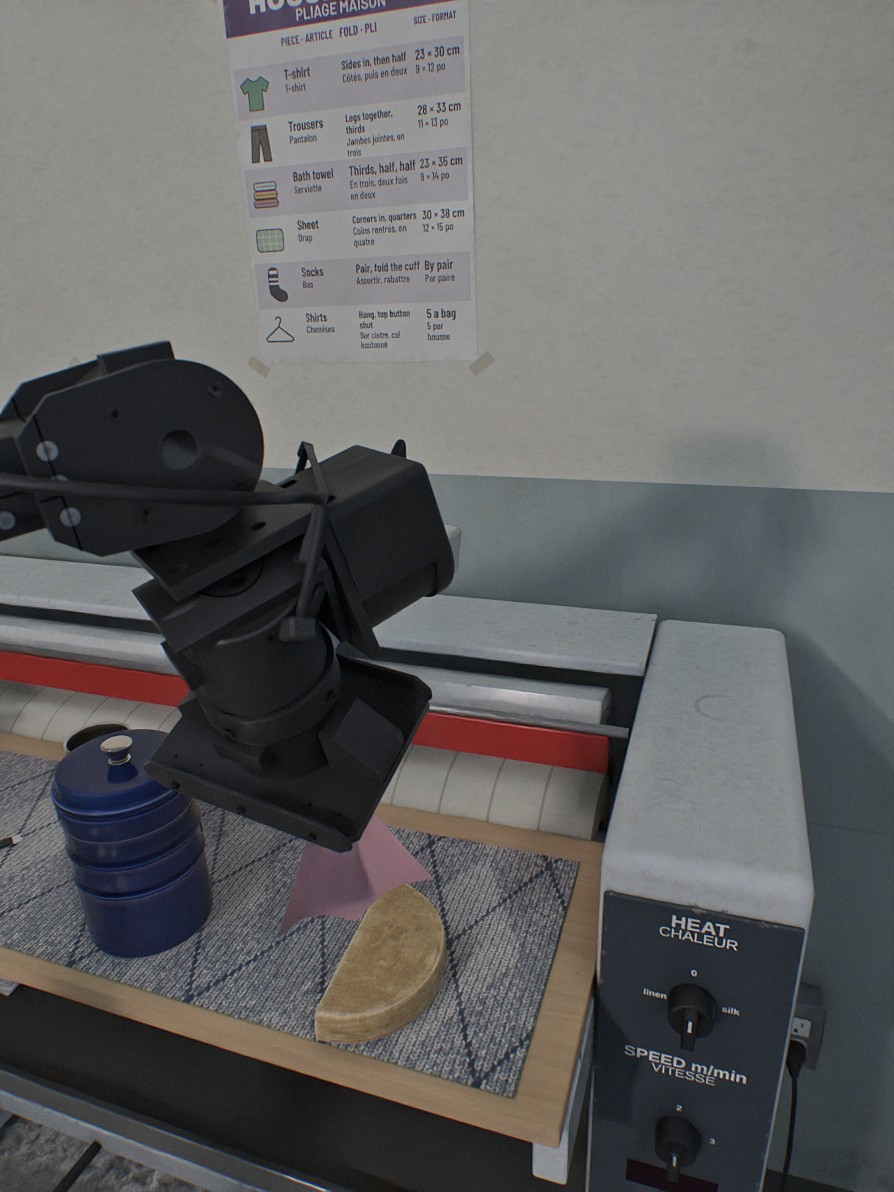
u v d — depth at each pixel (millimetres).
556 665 846
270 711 335
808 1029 1078
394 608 348
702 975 552
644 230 859
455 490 1034
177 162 1004
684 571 972
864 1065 1131
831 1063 1148
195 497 246
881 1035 1105
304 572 308
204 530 285
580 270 894
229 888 697
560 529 1006
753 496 916
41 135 1053
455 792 799
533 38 830
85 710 966
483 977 597
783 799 596
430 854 730
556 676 985
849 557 904
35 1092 867
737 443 902
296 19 898
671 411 914
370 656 341
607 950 571
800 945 518
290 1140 819
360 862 485
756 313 851
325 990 590
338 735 355
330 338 1018
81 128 1031
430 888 688
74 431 253
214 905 678
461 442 1009
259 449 288
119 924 611
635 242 866
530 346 941
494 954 617
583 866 709
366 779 367
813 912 1073
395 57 879
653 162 833
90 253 1090
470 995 582
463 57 856
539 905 664
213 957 624
